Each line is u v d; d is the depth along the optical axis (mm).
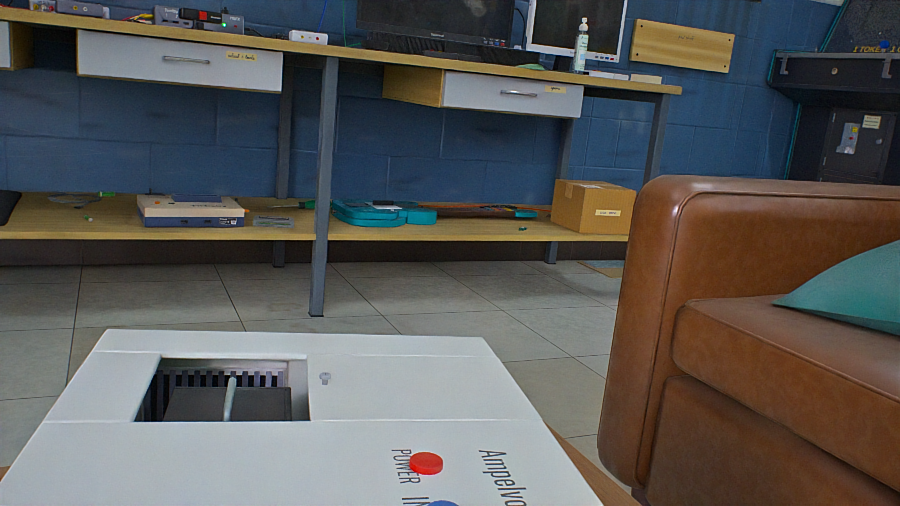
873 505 754
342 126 2572
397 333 2007
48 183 2243
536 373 1822
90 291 2095
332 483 280
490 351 438
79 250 2324
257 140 2466
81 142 2252
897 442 701
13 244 2245
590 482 502
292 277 2441
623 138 3073
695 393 991
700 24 3091
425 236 2153
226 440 304
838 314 888
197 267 2445
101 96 2244
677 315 981
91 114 2245
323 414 336
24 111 2171
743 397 873
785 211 1067
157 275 2312
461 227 2316
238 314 2029
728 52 3158
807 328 860
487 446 322
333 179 2606
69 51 2180
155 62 1753
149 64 1749
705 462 963
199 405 366
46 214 1920
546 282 2712
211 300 2124
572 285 2707
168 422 314
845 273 927
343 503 268
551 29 2484
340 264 2670
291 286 2340
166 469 278
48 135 2212
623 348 1085
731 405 952
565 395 1707
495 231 2307
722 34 3121
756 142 3382
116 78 1746
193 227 1942
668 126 3153
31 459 276
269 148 2490
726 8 3125
